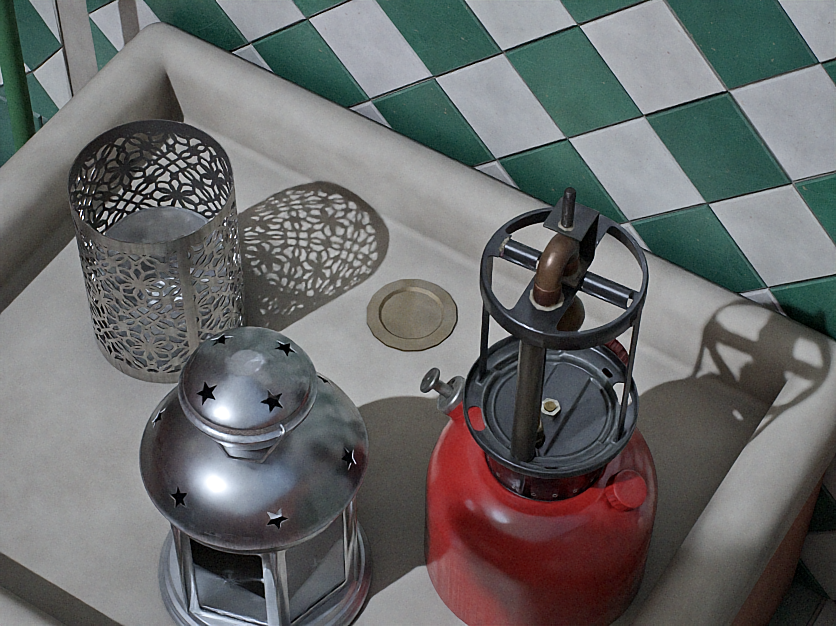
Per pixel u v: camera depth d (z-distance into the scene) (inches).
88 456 50.36
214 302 50.02
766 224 49.27
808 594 59.16
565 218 38.87
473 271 54.01
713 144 48.35
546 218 41.67
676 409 51.33
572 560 44.59
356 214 55.19
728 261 51.03
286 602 45.55
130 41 56.66
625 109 49.27
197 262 48.45
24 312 53.08
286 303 53.32
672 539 49.01
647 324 51.75
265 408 41.54
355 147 54.03
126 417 51.08
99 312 53.05
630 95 48.80
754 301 51.23
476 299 53.44
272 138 55.41
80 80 62.42
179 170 51.12
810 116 45.98
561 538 44.41
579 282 40.21
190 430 43.36
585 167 51.66
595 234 39.93
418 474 50.10
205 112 56.36
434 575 47.66
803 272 49.73
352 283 53.74
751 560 46.67
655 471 46.31
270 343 42.39
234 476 42.72
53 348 52.38
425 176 53.31
